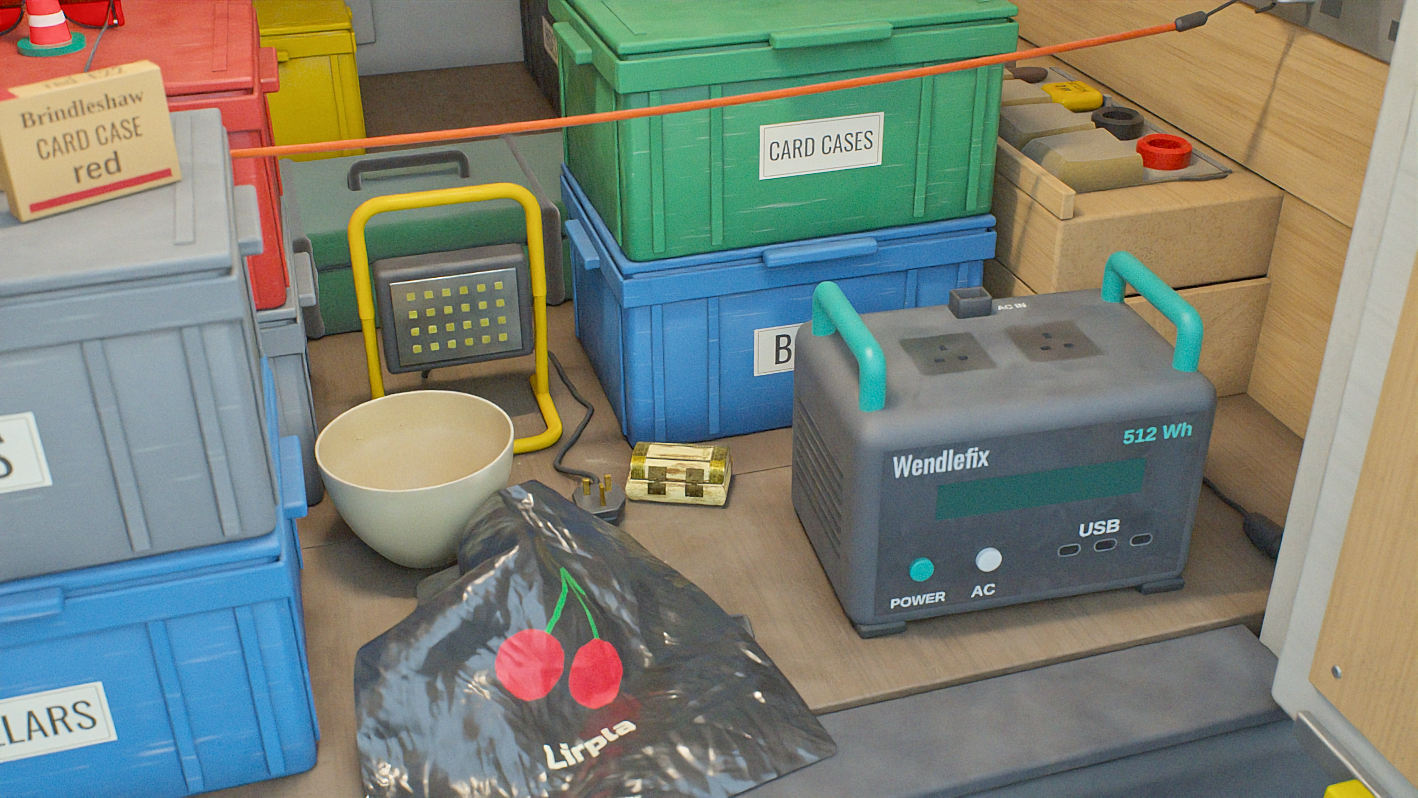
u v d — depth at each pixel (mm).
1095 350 1293
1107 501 1270
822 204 1473
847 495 1236
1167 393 1237
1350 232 1458
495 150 1975
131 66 989
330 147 1244
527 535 1194
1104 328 1330
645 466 1457
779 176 1441
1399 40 1044
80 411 948
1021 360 1277
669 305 1477
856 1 1449
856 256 1508
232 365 966
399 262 1487
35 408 937
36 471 957
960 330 1328
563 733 1168
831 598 1334
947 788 1141
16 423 937
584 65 1490
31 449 949
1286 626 1278
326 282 1754
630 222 1420
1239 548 1398
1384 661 1052
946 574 1269
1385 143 1073
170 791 1110
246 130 1262
